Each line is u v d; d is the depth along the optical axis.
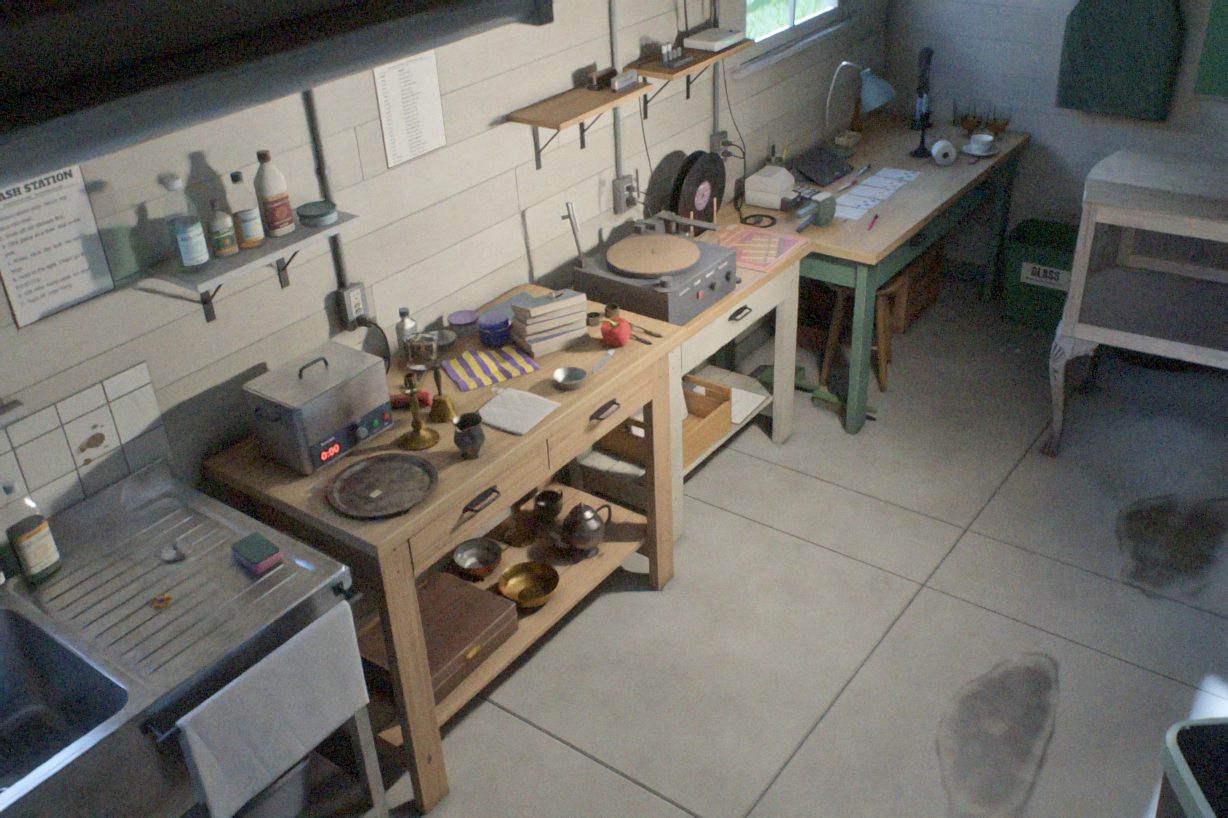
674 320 3.405
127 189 2.439
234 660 2.211
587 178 3.720
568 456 3.025
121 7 0.664
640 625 3.528
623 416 3.193
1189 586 3.568
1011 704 3.185
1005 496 4.012
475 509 2.718
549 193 3.580
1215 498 3.945
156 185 2.491
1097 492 4.007
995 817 2.870
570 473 4.002
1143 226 3.666
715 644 3.442
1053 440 4.187
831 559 3.759
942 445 4.303
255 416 2.705
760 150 4.579
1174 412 4.422
